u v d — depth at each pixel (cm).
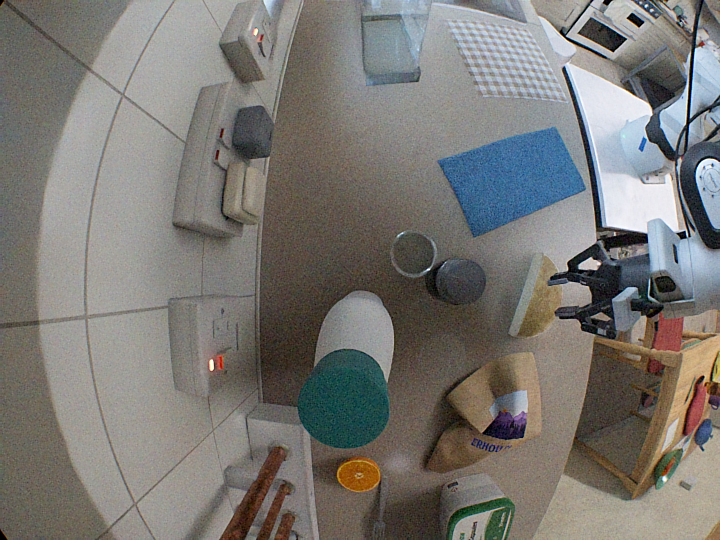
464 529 29.6
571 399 40.8
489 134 42.6
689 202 14.5
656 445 57.1
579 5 96.7
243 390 35.0
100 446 9.6
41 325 7.2
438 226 41.9
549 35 95.9
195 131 20.8
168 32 13.4
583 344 41.2
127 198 14.6
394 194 42.1
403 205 42.0
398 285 41.6
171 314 20.1
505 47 43.4
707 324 131.3
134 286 16.0
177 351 20.0
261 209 26.1
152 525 10.9
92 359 11.0
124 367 14.1
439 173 42.3
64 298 9.2
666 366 67.8
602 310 28.2
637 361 96.0
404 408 40.8
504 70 43.2
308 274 41.6
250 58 25.0
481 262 41.7
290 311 41.4
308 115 42.6
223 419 28.2
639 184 45.8
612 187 45.6
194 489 18.8
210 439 24.4
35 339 6.6
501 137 42.6
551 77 43.3
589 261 41.8
